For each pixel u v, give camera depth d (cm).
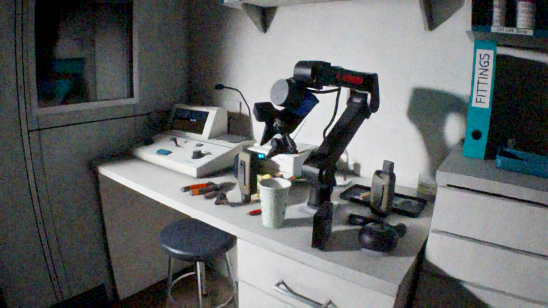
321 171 86.3
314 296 72.7
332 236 78.0
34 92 110.8
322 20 121.4
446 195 64.3
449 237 65.1
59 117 121.4
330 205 76.1
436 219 66.4
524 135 86.5
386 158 116.8
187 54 168.7
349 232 80.0
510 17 81.3
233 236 135.3
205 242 127.4
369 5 109.2
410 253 69.6
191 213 93.0
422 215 89.4
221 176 120.5
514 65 84.7
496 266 59.3
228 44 152.2
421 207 91.1
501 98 89.1
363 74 91.2
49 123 118.4
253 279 84.0
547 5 73.5
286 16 130.6
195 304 157.3
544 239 52.5
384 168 85.1
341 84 85.1
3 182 106.1
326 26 121.0
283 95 74.3
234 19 147.2
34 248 119.0
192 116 148.4
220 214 88.9
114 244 148.0
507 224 57.1
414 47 103.0
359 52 115.3
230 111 156.9
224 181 112.2
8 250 109.6
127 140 149.8
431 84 102.1
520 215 55.2
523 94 84.6
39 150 116.7
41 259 121.8
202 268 156.4
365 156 121.7
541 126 82.7
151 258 167.3
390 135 114.3
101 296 148.1
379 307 62.8
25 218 114.8
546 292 52.8
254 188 93.6
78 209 134.3
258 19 133.2
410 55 104.4
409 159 111.5
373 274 62.2
